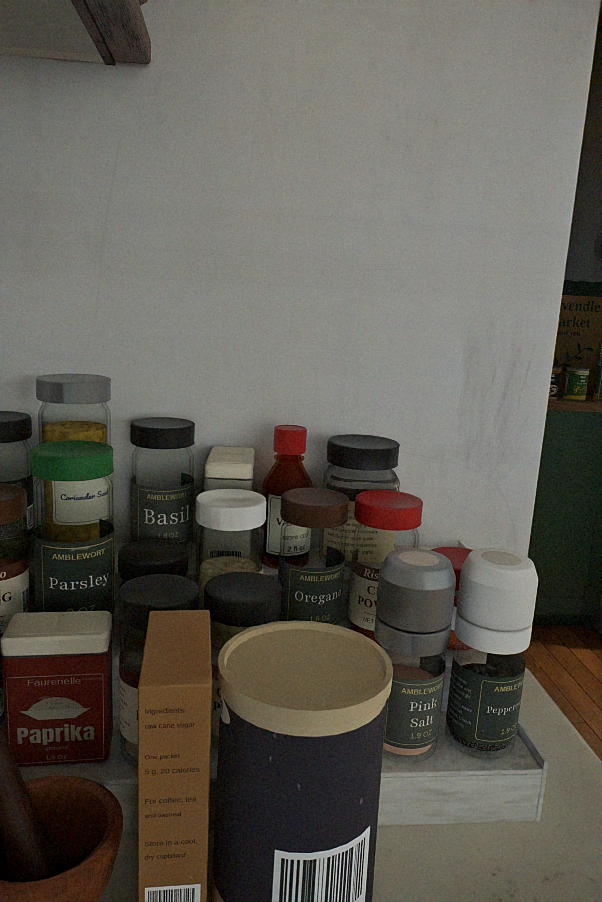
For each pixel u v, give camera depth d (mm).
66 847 365
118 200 514
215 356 547
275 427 520
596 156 2735
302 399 562
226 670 334
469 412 578
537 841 426
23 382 537
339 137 520
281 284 540
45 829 348
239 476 503
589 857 416
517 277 557
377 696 319
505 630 419
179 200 518
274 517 520
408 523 468
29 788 362
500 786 433
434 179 533
